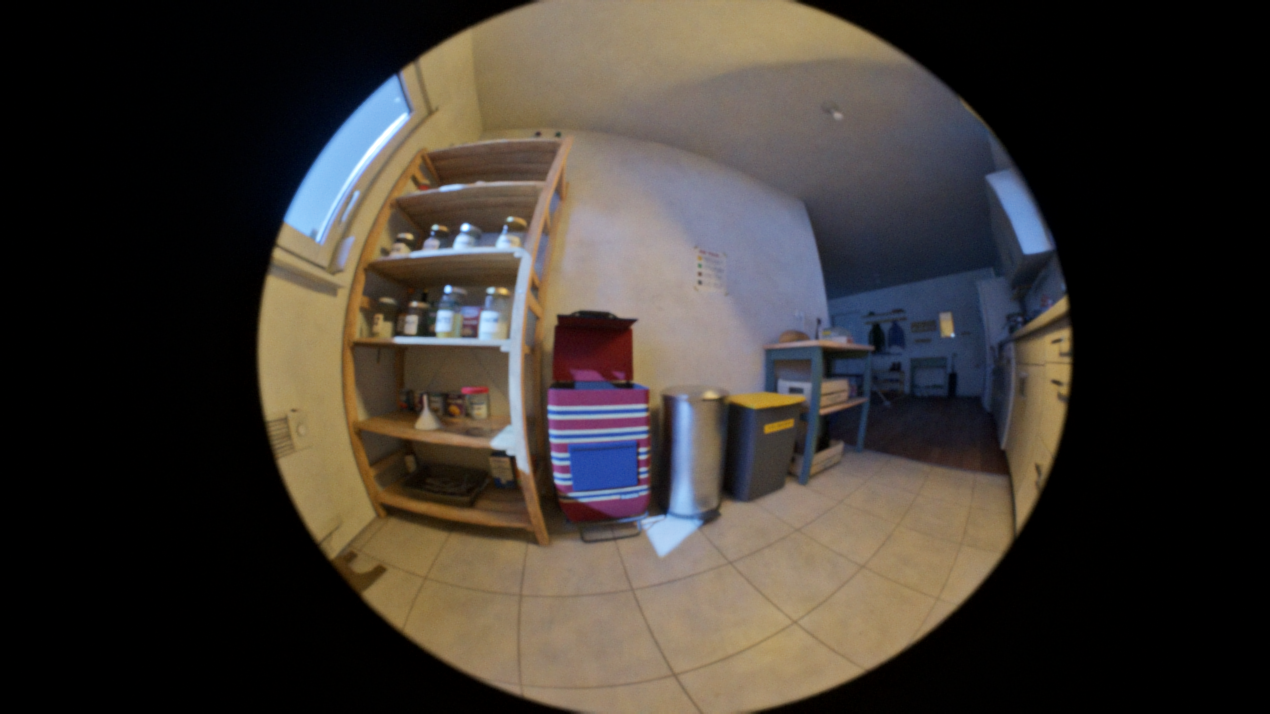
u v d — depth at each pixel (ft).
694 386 3.155
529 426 2.588
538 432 2.941
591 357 3.075
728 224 4.478
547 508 2.621
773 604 0.985
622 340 3.278
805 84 1.584
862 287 12.612
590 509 2.138
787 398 3.339
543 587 1.156
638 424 2.408
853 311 14.692
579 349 3.030
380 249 1.447
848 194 4.730
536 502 1.888
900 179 3.119
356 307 1.172
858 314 14.563
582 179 3.414
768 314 4.683
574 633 0.675
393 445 1.831
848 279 11.726
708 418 2.727
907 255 7.000
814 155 3.635
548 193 2.024
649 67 1.743
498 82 1.293
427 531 1.243
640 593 1.287
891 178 3.272
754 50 1.070
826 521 2.093
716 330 4.195
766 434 3.043
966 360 6.338
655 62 1.616
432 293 2.512
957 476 1.594
